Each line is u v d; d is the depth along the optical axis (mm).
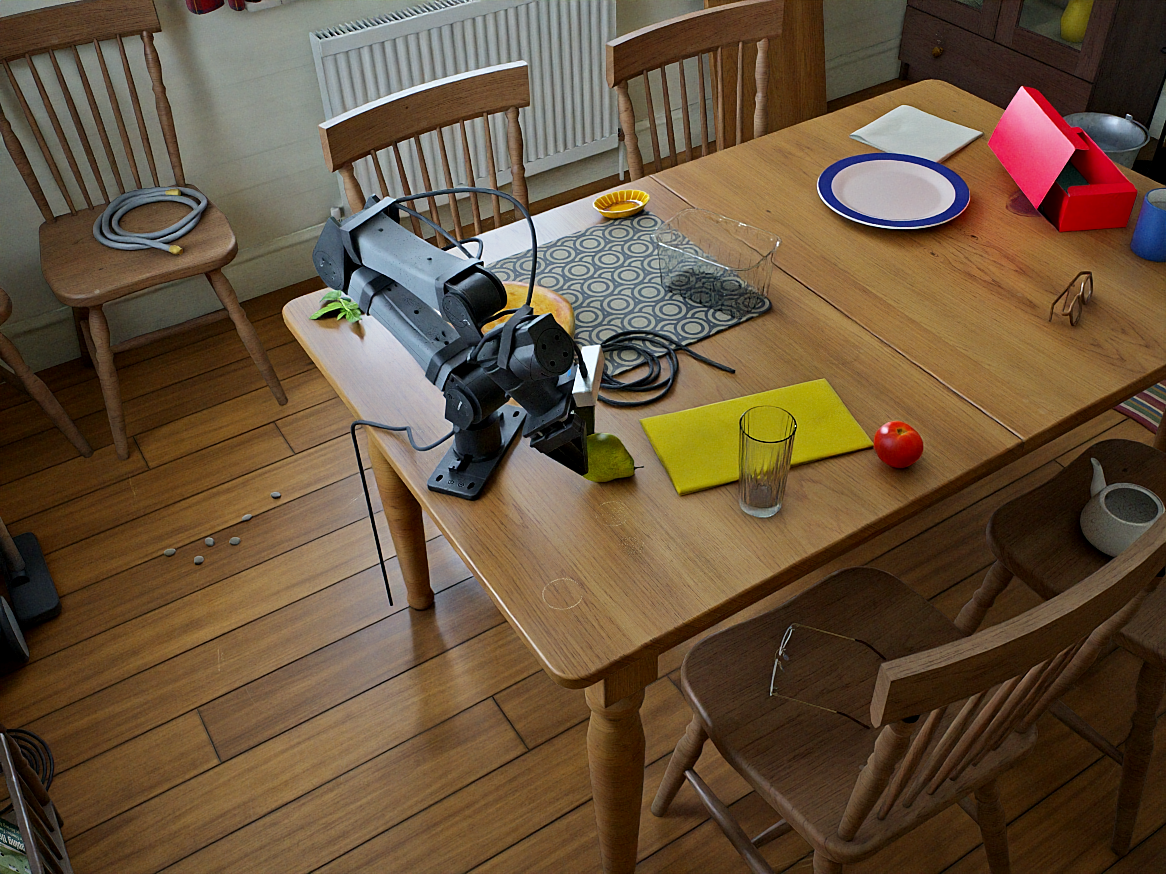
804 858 1927
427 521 2550
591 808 2008
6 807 2037
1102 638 1394
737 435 1597
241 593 2407
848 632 1718
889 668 1121
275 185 3098
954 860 1915
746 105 3630
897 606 1753
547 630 1352
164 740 2140
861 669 1667
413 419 1649
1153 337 1742
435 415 1655
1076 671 1445
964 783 1525
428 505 1517
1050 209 1996
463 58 3087
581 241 1988
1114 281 1857
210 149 2942
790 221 2026
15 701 2216
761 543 1447
